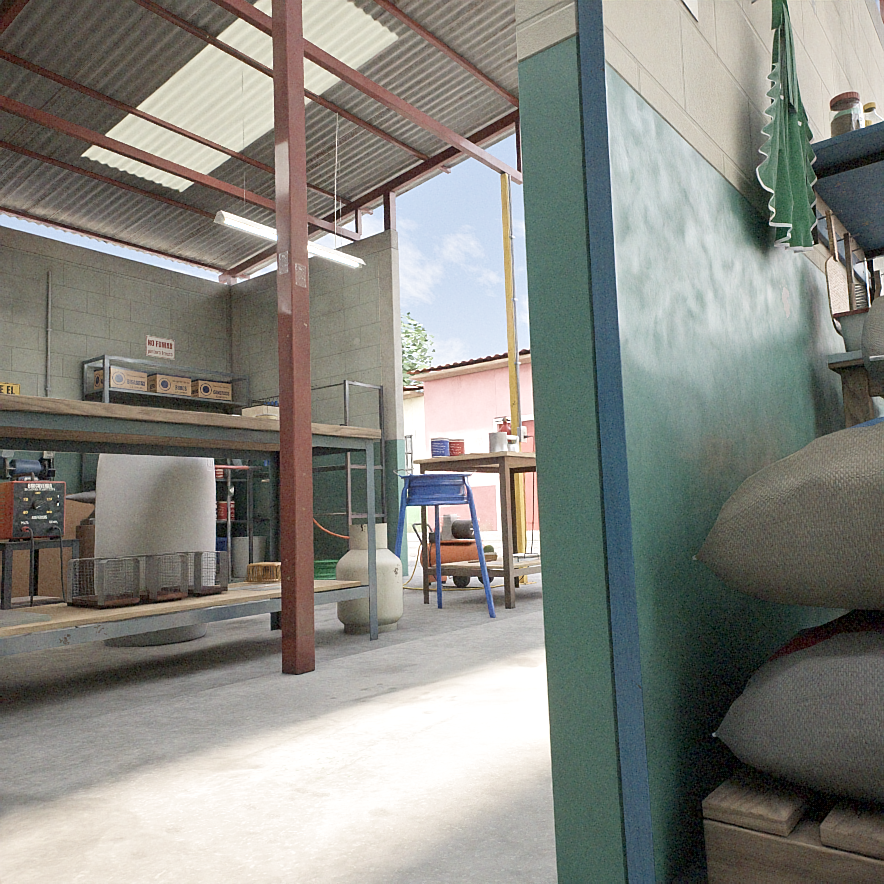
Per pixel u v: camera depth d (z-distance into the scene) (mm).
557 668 999
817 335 2032
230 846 1185
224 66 5046
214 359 7708
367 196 6776
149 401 7052
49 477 5926
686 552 1177
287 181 2623
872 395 1834
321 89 5378
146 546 3160
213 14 4597
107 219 6797
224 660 2760
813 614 1729
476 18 4866
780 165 1633
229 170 6265
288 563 2503
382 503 6311
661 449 1139
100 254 6873
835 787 928
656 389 1145
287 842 1189
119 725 1929
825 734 916
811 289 2024
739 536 971
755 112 1731
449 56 5123
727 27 1608
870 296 2678
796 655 997
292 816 1290
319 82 5293
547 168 1055
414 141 6149
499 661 2541
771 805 954
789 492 941
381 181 6694
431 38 4930
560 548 1006
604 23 1111
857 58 2953
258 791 1415
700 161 1401
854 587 904
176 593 2607
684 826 1071
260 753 1642
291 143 2639
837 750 907
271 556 3493
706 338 1343
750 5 1768
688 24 1410
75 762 1646
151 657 2892
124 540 3160
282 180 2640
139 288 7137
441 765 1516
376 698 2089
